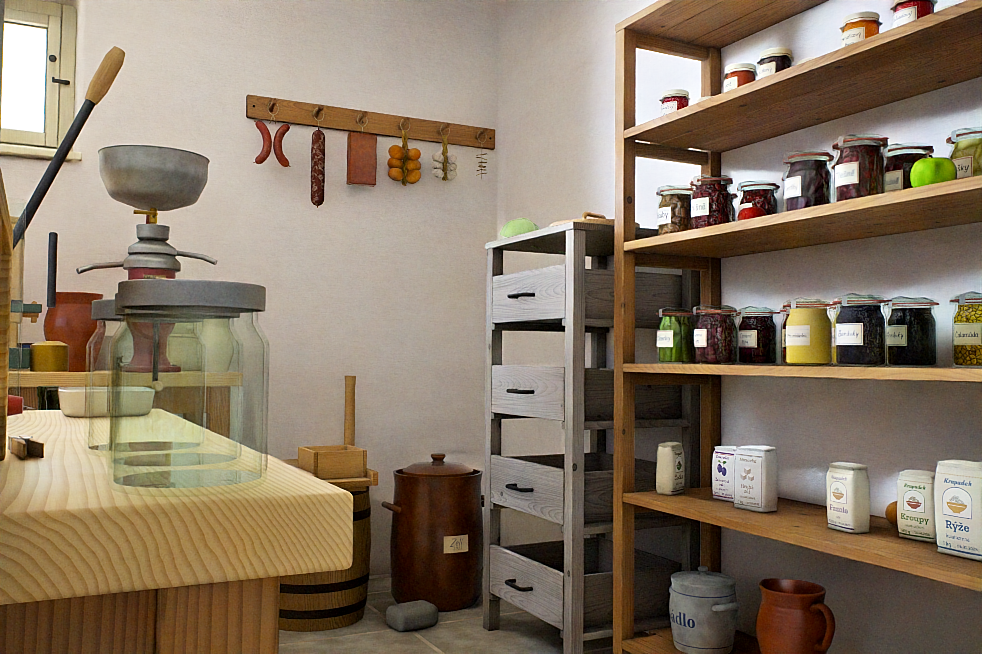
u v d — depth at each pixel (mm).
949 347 1886
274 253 3297
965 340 1694
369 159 3387
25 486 469
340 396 3395
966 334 1692
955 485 1609
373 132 3467
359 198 3454
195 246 3169
